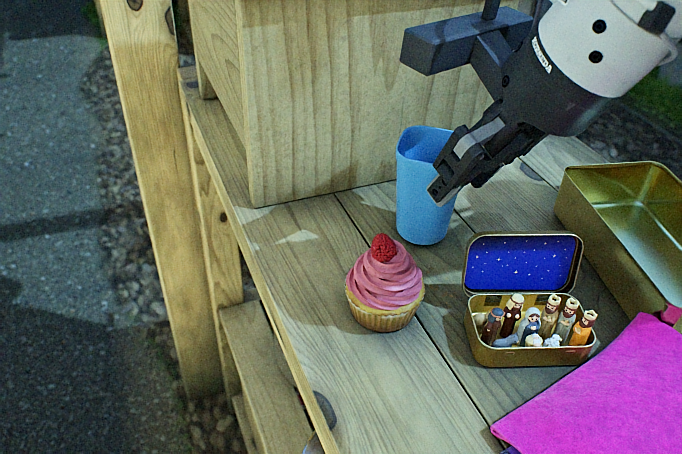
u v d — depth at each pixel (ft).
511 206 2.042
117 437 4.270
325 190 2.035
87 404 4.473
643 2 1.020
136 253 5.838
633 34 1.079
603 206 2.050
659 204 1.987
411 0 1.720
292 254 1.800
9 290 5.368
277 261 1.772
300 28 1.639
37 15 10.879
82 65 9.218
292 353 1.538
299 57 1.692
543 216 2.004
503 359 1.462
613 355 1.468
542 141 2.406
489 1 1.441
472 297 1.570
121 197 6.550
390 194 2.067
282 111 1.779
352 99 1.851
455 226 1.941
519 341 1.526
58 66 9.160
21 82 8.683
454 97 2.007
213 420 4.417
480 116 2.108
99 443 4.225
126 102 2.912
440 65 1.372
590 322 1.438
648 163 1.976
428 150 1.816
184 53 9.722
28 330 5.012
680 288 1.739
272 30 1.611
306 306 1.633
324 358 1.495
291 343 1.530
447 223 1.802
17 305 5.229
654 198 2.010
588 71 1.159
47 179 6.764
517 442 1.273
